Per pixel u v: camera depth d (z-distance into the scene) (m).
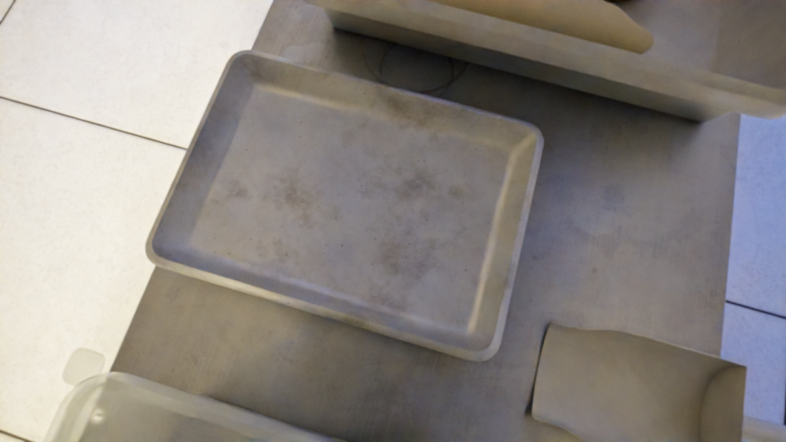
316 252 0.400
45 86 0.723
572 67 0.399
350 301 0.386
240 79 0.434
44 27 0.754
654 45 0.490
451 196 0.416
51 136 0.698
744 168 0.693
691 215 0.441
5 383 0.598
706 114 0.445
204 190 0.413
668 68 0.377
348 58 0.487
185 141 0.698
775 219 0.671
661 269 0.426
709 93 0.380
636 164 0.455
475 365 0.401
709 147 0.461
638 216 0.440
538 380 0.396
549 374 0.398
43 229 0.657
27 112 0.709
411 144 0.430
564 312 0.414
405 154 0.427
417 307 0.388
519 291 0.419
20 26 0.754
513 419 0.389
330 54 0.488
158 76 0.729
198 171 0.406
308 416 0.388
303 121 0.436
